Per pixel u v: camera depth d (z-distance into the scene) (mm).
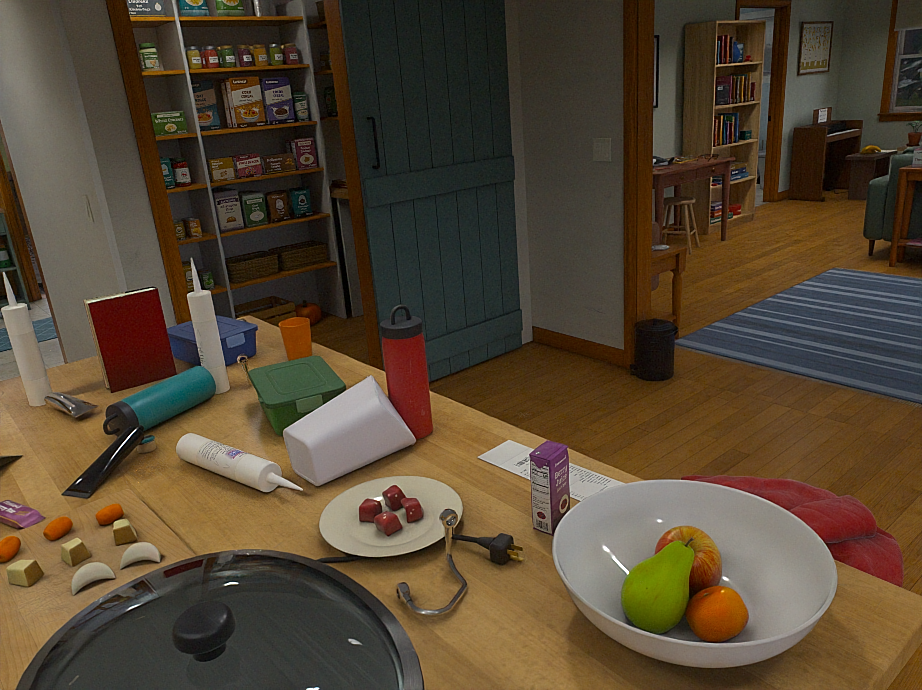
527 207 4166
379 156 3402
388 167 3447
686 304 4890
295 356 1690
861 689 702
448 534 915
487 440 1256
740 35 6945
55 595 903
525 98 3949
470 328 3990
